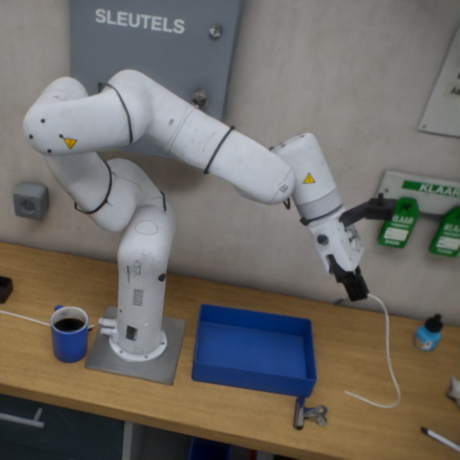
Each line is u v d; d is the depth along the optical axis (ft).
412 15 3.294
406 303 4.577
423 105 3.594
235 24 3.246
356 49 3.471
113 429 4.091
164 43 3.394
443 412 3.951
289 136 3.904
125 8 3.315
